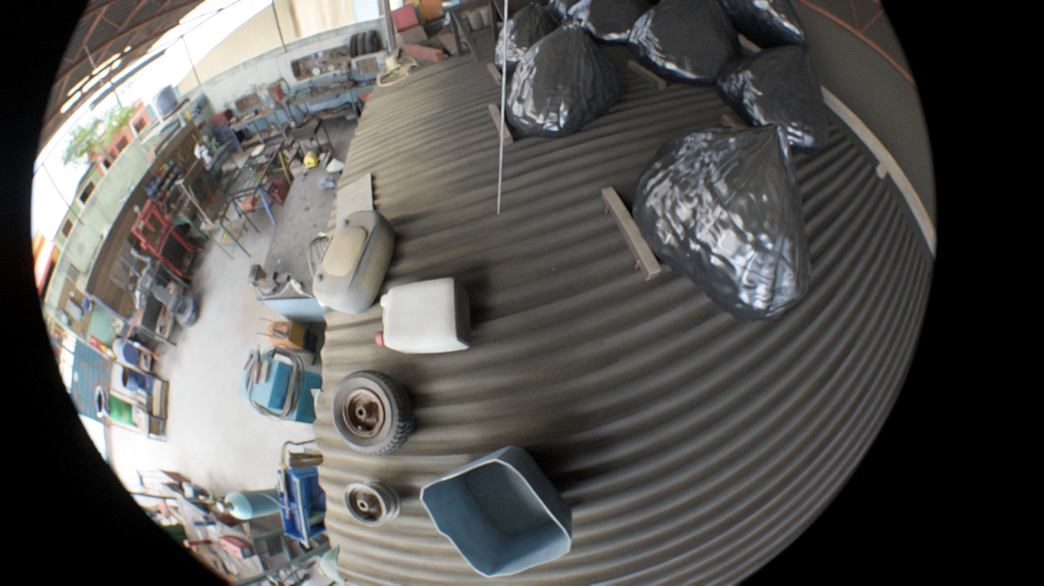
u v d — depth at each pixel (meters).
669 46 1.041
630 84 1.336
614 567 0.208
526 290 0.804
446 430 0.596
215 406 1.810
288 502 0.808
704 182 0.527
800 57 0.527
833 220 0.485
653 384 0.531
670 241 0.614
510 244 0.918
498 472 0.486
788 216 0.369
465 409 0.632
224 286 3.045
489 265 0.903
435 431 0.599
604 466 0.443
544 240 0.891
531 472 0.398
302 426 1.991
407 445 0.592
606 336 0.650
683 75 1.055
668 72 1.106
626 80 1.346
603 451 0.463
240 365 2.308
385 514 0.377
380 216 0.972
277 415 1.357
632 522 0.301
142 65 0.839
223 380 2.098
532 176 1.077
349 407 0.610
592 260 0.802
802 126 0.572
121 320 1.305
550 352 0.674
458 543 0.271
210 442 1.419
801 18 1.008
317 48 4.868
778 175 0.372
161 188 2.613
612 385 0.571
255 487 1.249
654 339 0.603
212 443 1.424
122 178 2.403
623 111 1.174
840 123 1.039
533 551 0.256
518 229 0.945
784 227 0.370
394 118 1.774
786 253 0.379
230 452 1.453
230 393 2.011
